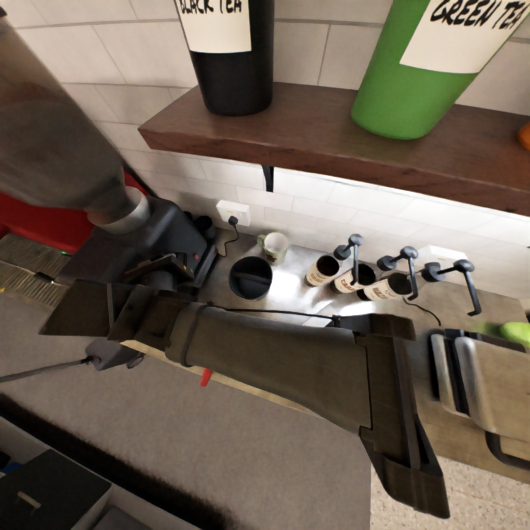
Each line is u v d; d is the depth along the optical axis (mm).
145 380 1151
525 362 338
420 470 56
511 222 284
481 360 342
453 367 389
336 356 84
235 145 138
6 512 612
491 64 144
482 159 121
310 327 105
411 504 53
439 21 79
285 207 441
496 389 317
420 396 406
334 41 161
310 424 1033
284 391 88
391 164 117
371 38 153
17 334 1296
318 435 1007
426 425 379
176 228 366
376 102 122
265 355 99
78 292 131
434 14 78
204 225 630
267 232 598
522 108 162
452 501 854
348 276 415
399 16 90
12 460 868
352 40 157
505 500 846
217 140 138
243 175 375
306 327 106
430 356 448
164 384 1141
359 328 103
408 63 96
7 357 1215
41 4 185
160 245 331
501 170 114
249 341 107
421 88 102
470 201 123
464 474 903
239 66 121
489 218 291
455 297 526
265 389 93
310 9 147
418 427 87
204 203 531
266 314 509
